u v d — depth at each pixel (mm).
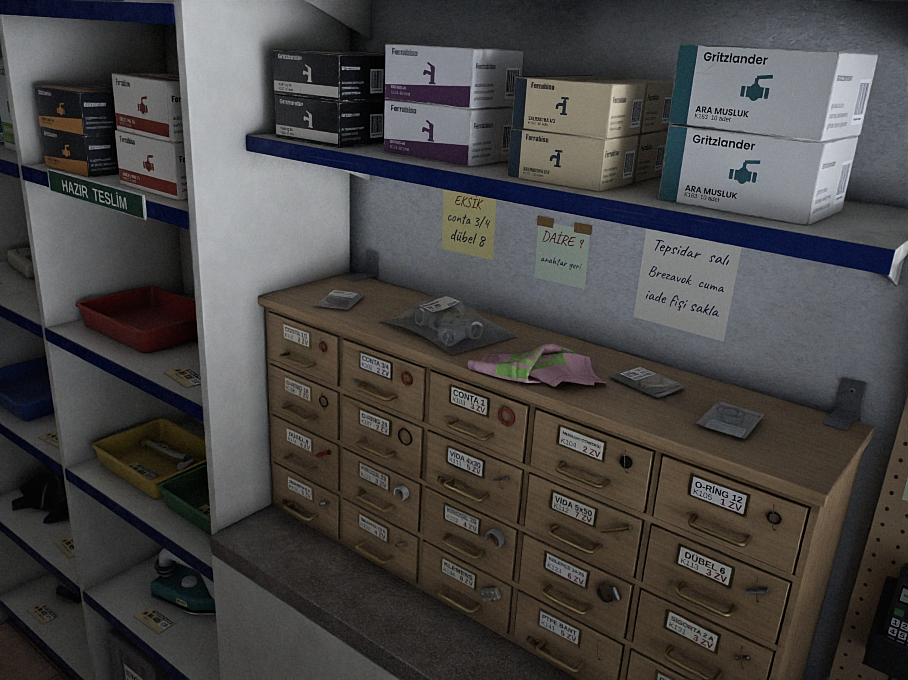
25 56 1612
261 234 1442
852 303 1082
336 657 1363
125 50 1769
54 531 2278
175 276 2021
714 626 1050
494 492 1236
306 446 1506
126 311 1885
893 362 1069
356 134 1293
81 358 1711
